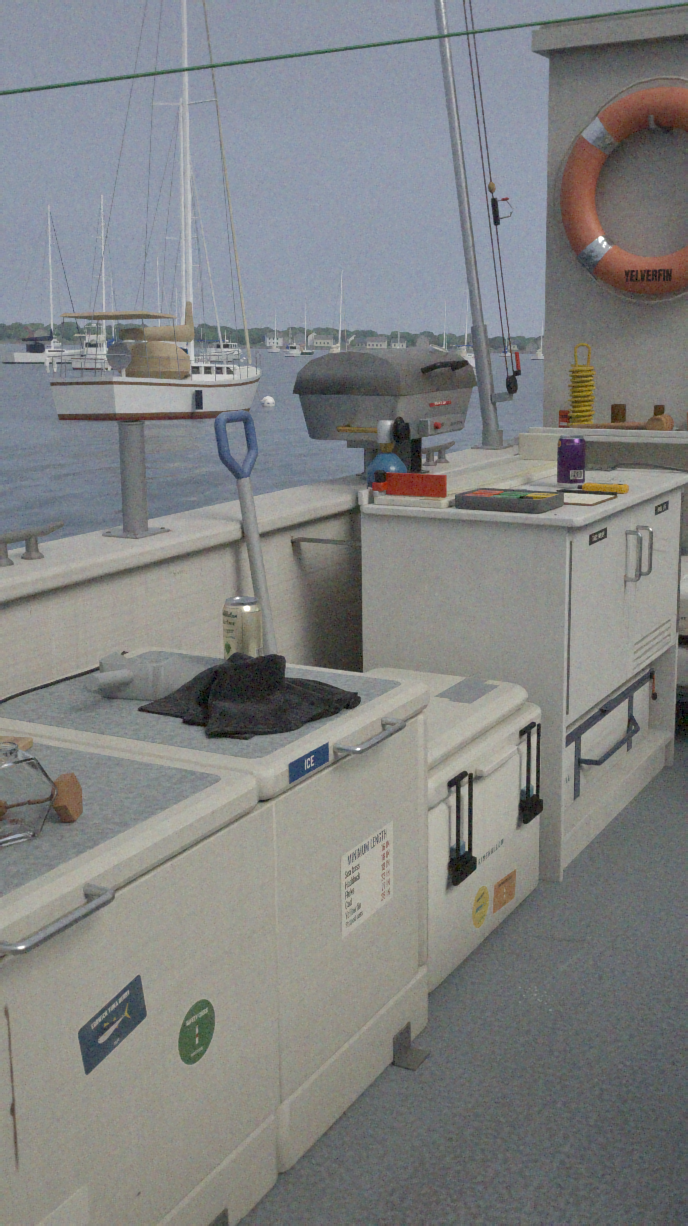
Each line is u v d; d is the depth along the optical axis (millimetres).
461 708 2633
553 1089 2167
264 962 1845
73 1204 1519
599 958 2605
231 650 2275
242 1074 1820
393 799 2153
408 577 2985
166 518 2973
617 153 4214
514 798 2713
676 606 3592
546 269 4393
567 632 2842
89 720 2033
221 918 1739
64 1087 1489
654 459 4343
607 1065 2234
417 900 2270
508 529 2849
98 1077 1541
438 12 4239
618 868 3026
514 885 2755
